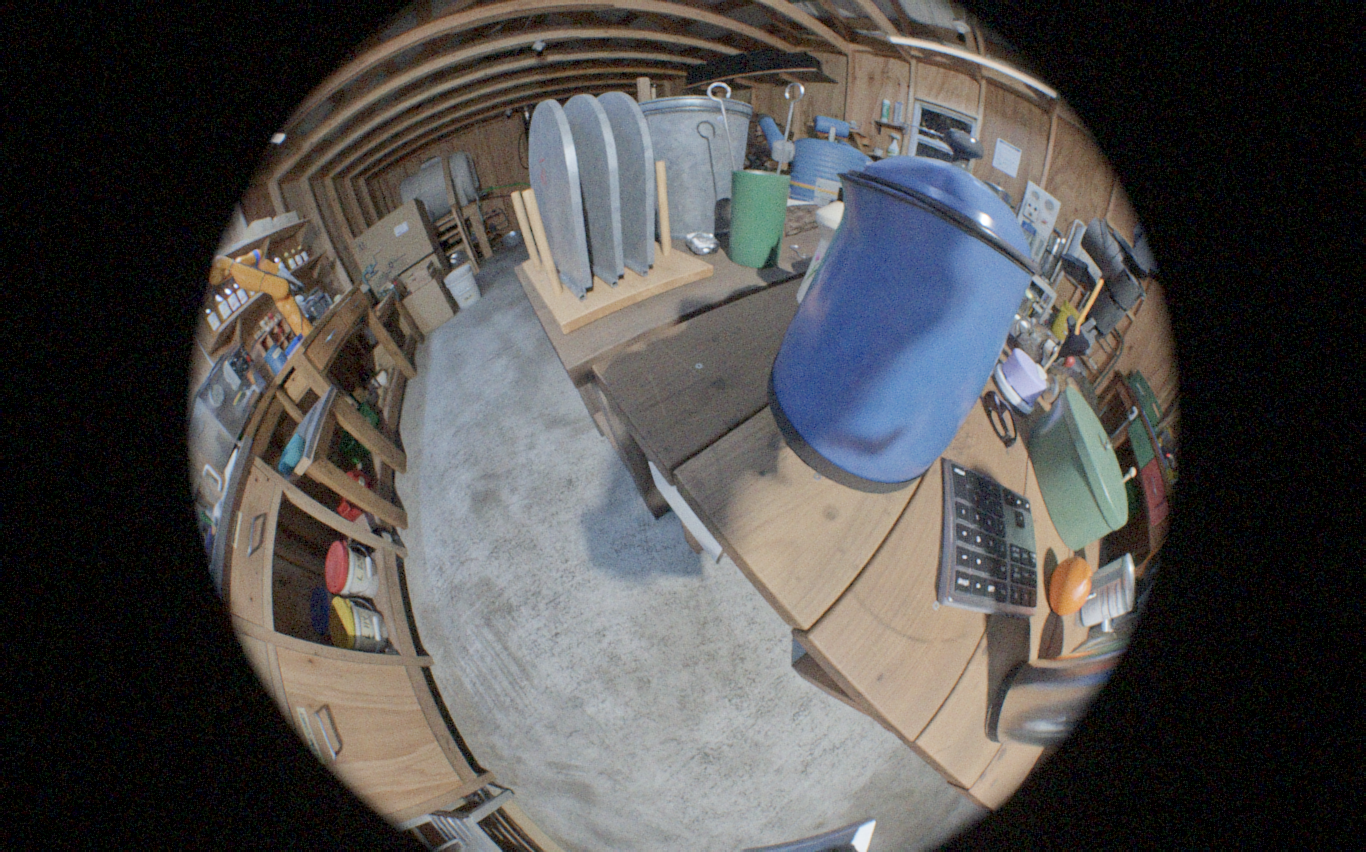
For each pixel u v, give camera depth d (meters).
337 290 1.003
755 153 1.797
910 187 0.062
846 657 0.106
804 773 0.321
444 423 1.197
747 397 0.224
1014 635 0.066
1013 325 0.347
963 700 0.055
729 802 0.278
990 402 0.195
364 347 1.352
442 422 1.202
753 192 0.334
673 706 0.530
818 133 1.522
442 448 1.097
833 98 1.210
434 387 1.391
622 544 0.851
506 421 1.181
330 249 0.762
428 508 0.898
